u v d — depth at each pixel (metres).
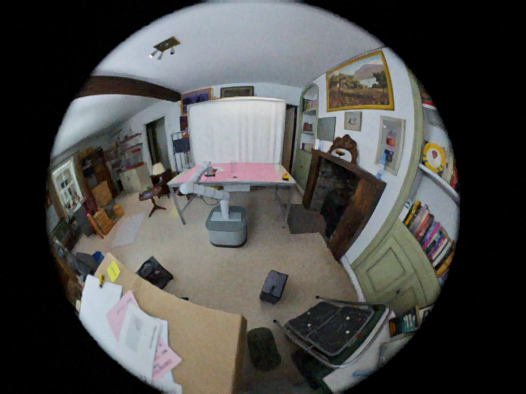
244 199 2.294
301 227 1.659
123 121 1.589
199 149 1.790
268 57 0.773
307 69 0.905
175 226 1.601
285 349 0.427
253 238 1.496
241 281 1.012
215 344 0.100
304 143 2.327
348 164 0.918
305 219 1.810
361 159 0.829
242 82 1.704
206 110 1.429
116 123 1.375
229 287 0.951
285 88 1.774
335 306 0.516
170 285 0.856
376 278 0.535
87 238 0.775
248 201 2.236
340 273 0.972
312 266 1.119
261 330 0.546
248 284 0.987
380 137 0.500
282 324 0.639
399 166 0.389
